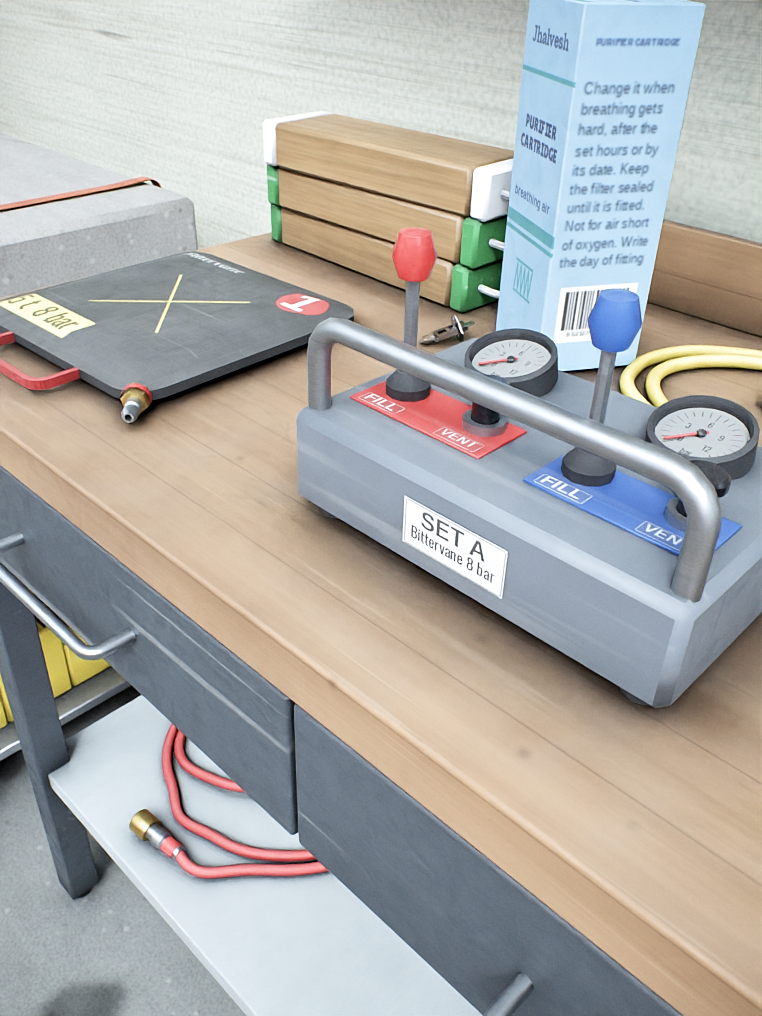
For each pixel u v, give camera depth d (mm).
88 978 1129
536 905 394
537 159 686
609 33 605
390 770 433
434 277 859
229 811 1037
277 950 900
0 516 730
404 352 455
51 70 1582
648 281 718
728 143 813
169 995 1115
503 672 448
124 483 585
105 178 1286
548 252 687
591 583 410
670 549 415
